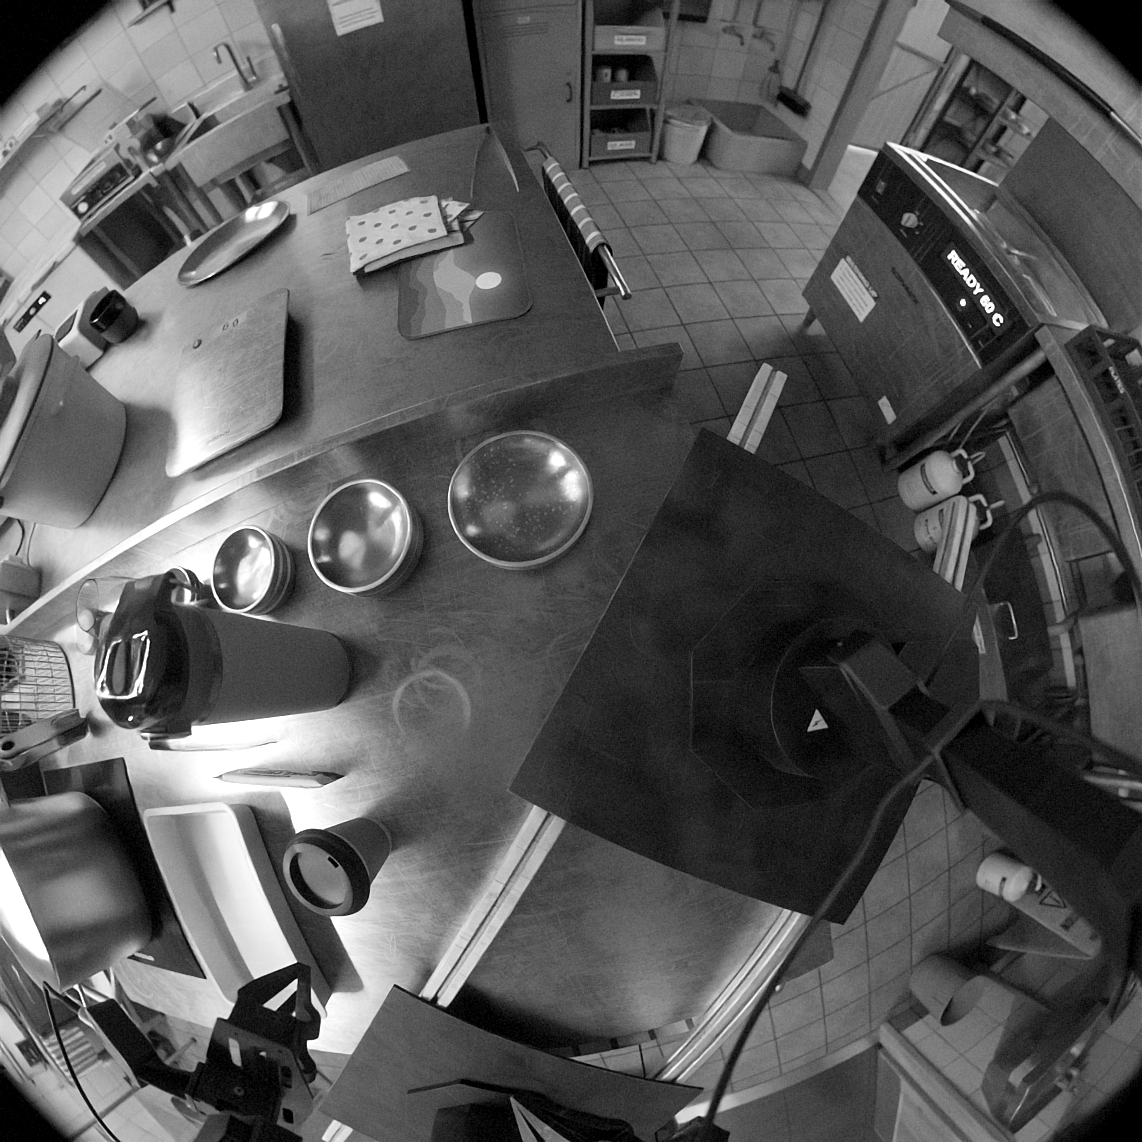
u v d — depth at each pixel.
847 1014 1.047
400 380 0.472
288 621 0.427
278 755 0.404
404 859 0.390
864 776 0.372
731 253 1.529
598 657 0.390
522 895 0.387
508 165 0.537
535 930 0.380
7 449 0.242
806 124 1.366
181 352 0.490
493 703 0.418
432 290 0.492
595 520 0.447
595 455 0.458
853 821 0.365
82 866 0.262
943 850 1.158
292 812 0.394
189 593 0.412
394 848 0.392
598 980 0.370
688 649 0.391
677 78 1.361
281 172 1.334
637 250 1.517
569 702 0.383
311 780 0.362
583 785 0.372
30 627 0.381
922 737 0.166
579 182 1.602
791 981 1.089
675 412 0.467
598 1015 0.361
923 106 1.256
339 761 0.405
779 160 1.574
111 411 0.429
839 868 0.357
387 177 0.546
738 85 1.392
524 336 0.482
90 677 0.407
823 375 1.433
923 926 1.105
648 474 0.455
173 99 0.579
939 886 1.133
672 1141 0.130
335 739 0.409
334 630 0.426
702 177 1.633
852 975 1.082
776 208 1.606
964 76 0.834
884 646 0.224
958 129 1.333
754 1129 0.925
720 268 1.510
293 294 0.501
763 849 0.362
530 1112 0.155
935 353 0.895
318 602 0.431
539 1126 0.145
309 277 0.506
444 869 0.390
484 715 0.416
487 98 1.118
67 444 0.344
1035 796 0.085
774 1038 1.040
